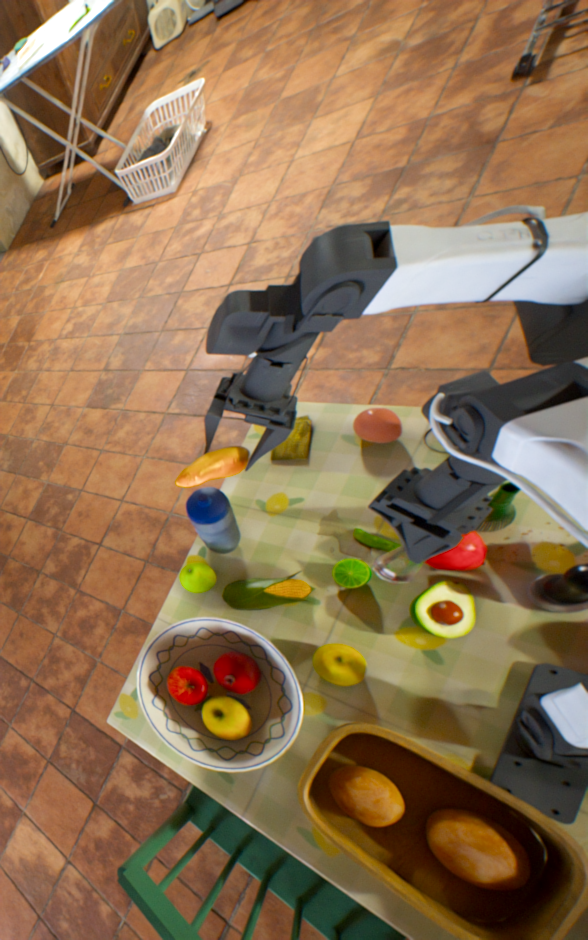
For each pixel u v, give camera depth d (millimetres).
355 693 655
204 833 912
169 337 2066
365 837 592
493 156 1454
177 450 1825
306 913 813
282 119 2096
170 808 1385
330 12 2141
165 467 1832
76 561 1953
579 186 1280
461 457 420
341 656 607
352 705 652
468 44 1642
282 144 2041
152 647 802
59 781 1646
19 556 2186
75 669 1768
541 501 363
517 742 535
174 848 1340
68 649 1822
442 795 562
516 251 353
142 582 1716
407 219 1559
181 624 779
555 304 399
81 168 3138
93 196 2909
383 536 700
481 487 445
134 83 3084
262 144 2120
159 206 2445
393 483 527
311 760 609
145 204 2532
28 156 3271
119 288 2417
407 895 510
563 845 460
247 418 538
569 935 474
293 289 451
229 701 695
